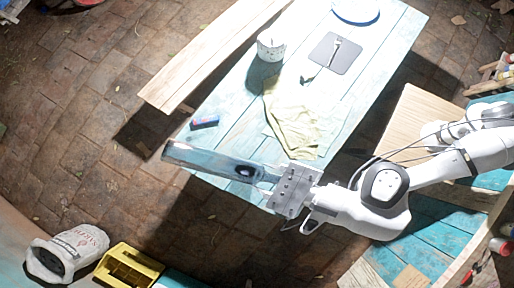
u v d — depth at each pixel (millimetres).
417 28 1161
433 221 1383
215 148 1117
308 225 497
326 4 1160
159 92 1417
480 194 1184
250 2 1455
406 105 1172
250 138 1119
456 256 1036
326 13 1157
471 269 936
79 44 1860
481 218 1068
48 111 1825
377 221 448
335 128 1124
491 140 448
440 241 1212
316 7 1158
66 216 1779
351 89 1137
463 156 471
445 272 987
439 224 1318
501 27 1926
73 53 1855
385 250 1577
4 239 1367
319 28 1151
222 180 1107
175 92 1423
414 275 1177
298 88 1132
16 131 1810
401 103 1173
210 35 1440
